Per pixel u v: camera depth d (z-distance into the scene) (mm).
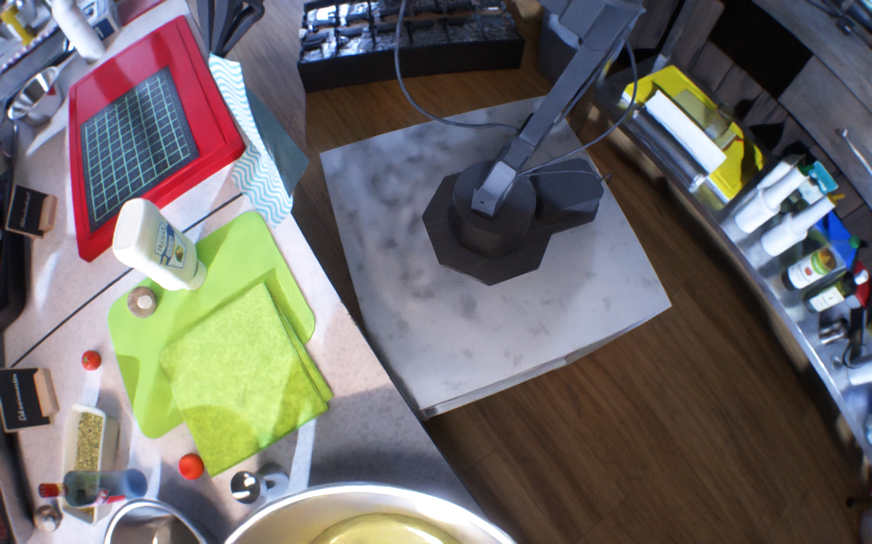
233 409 408
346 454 403
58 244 497
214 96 585
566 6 240
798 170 823
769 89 1133
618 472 1041
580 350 927
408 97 383
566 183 621
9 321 428
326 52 1511
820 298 908
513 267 612
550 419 1108
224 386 415
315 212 1366
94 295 466
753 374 1144
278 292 471
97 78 632
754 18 1025
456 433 1093
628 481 1029
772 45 1025
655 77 1284
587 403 1125
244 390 416
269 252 492
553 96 348
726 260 1315
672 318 1228
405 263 622
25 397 367
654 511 988
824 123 623
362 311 592
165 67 623
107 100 599
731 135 1190
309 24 1597
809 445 1029
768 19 981
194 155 532
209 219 514
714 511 972
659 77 1285
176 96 587
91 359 408
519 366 562
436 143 715
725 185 1100
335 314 465
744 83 1216
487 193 492
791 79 1030
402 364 562
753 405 1102
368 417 420
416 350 570
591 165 703
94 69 647
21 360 419
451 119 739
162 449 392
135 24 739
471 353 569
